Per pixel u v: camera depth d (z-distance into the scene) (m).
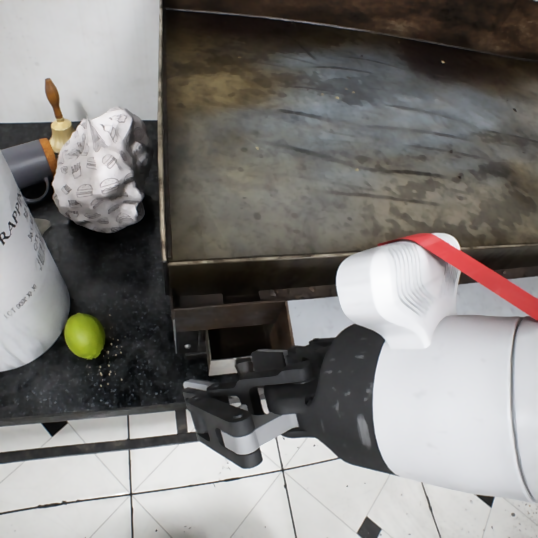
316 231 0.383
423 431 0.125
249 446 0.160
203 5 0.674
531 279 0.469
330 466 1.074
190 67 0.540
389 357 0.146
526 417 0.103
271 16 0.716
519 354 0.113
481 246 0.419
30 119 0.809
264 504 0.983
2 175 0.345
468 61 0.795
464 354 0.125
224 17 0.683
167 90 0.492
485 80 0.744
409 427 0.129
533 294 0.460
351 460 0.160
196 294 0.381
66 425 1.007
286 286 0.402
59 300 0.521
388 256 0.128
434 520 1.022
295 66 0.599
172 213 0.364
